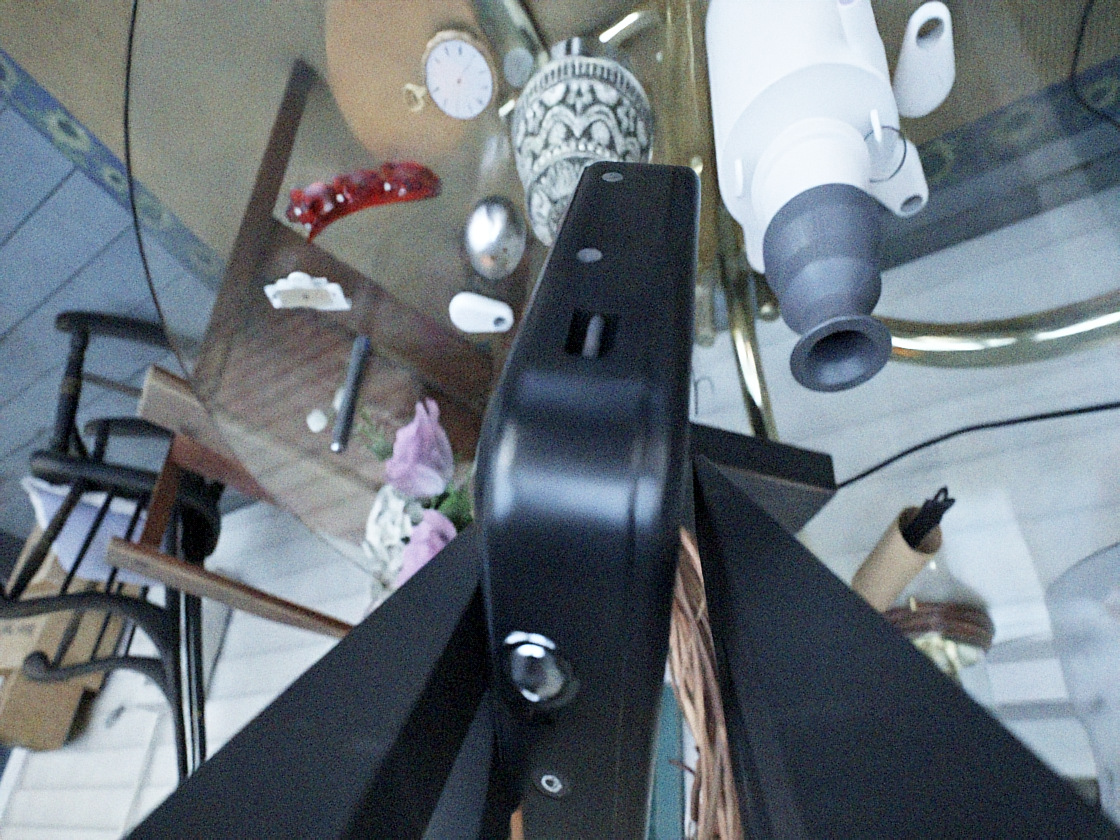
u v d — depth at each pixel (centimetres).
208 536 189.1
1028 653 100.5
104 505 159.7
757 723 5.3
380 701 5.6
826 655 5.1
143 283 173.0
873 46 25.2
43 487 158.1
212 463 131.5
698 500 8.2
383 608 6.8
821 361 24.7
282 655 210.1
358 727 5.4
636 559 5.3
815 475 58.6
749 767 6.5
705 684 45.8
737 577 6.2
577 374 5.8
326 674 6.1
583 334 6.7
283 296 51.2
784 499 59.8
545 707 6.4
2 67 130.1
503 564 5.6
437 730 5.9
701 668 46.6
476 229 41.3
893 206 39.7
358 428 57.9
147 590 197.8
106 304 180.9
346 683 5.9
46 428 234.4
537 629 5.9
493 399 6.0
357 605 199.4
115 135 139.0
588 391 5.6
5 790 278.3
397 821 5.2
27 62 128.8
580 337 6.7
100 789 238.8
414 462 52.3
